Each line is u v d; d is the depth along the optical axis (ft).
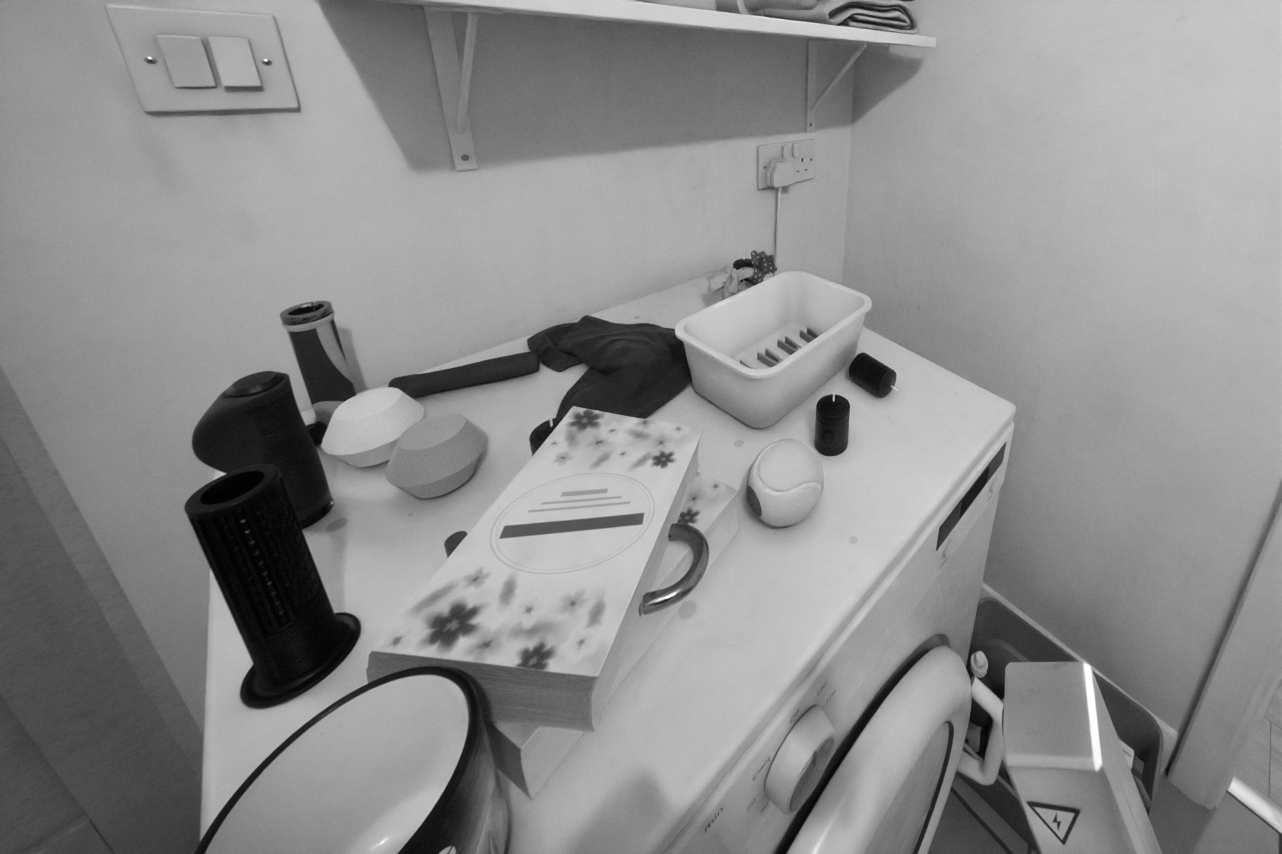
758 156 3.014
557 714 0.836
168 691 1.798
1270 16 2.049
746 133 2.928
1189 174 2.340
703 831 0.926
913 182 3.378
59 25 1.231
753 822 1.072
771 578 1.255
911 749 1.457
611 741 0.946
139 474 1.498
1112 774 0.406
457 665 0.799
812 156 3.363
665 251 2.701
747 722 0.989
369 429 1.419
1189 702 2.838
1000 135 2.909
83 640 1.912
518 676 0.811
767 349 2.106
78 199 1.309
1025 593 3.442
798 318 2.345
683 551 1.174
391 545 1.264
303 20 1.529
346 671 1.018
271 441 1.208
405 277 1.871
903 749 1.437
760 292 2.158
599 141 2.294
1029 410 3.141
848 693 1.311
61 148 1.273
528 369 1.885
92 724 1.981
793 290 2.319
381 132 1.724
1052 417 3.047
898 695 1.548
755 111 2.939
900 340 3.739
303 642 0.985
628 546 1.026
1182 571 2.720
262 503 0.899
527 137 2.067
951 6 2.950
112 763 2.047
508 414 1.713
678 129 2.586
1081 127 2.610
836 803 1.297
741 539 1.346
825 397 1.676
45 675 1.863
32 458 1.467
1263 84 2.105
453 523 1.331
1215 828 2.781
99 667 1.959
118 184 1.349
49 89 1.241
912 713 1.520
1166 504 2.705
